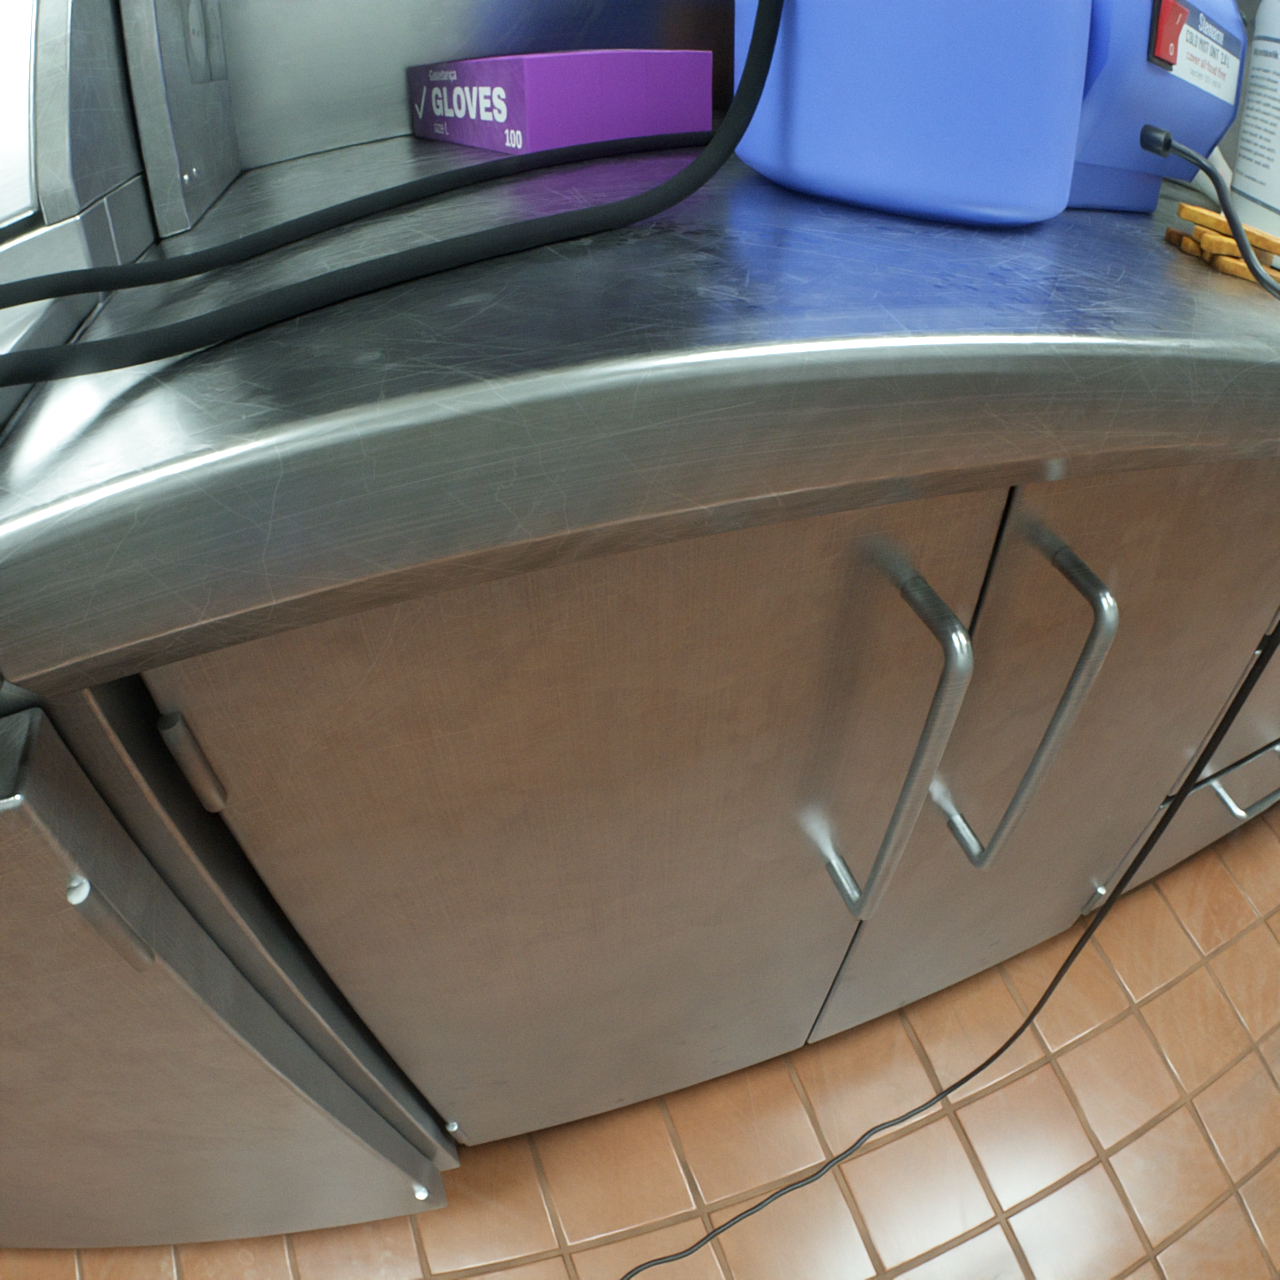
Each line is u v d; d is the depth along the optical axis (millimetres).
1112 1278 689
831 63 247
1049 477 253
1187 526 391
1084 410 220
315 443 161
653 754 376
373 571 189
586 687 333
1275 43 266
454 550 192
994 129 246
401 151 475
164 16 272
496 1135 721
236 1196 502
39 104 207
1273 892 1040
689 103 410
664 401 181
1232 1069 852
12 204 227
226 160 462
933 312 204
